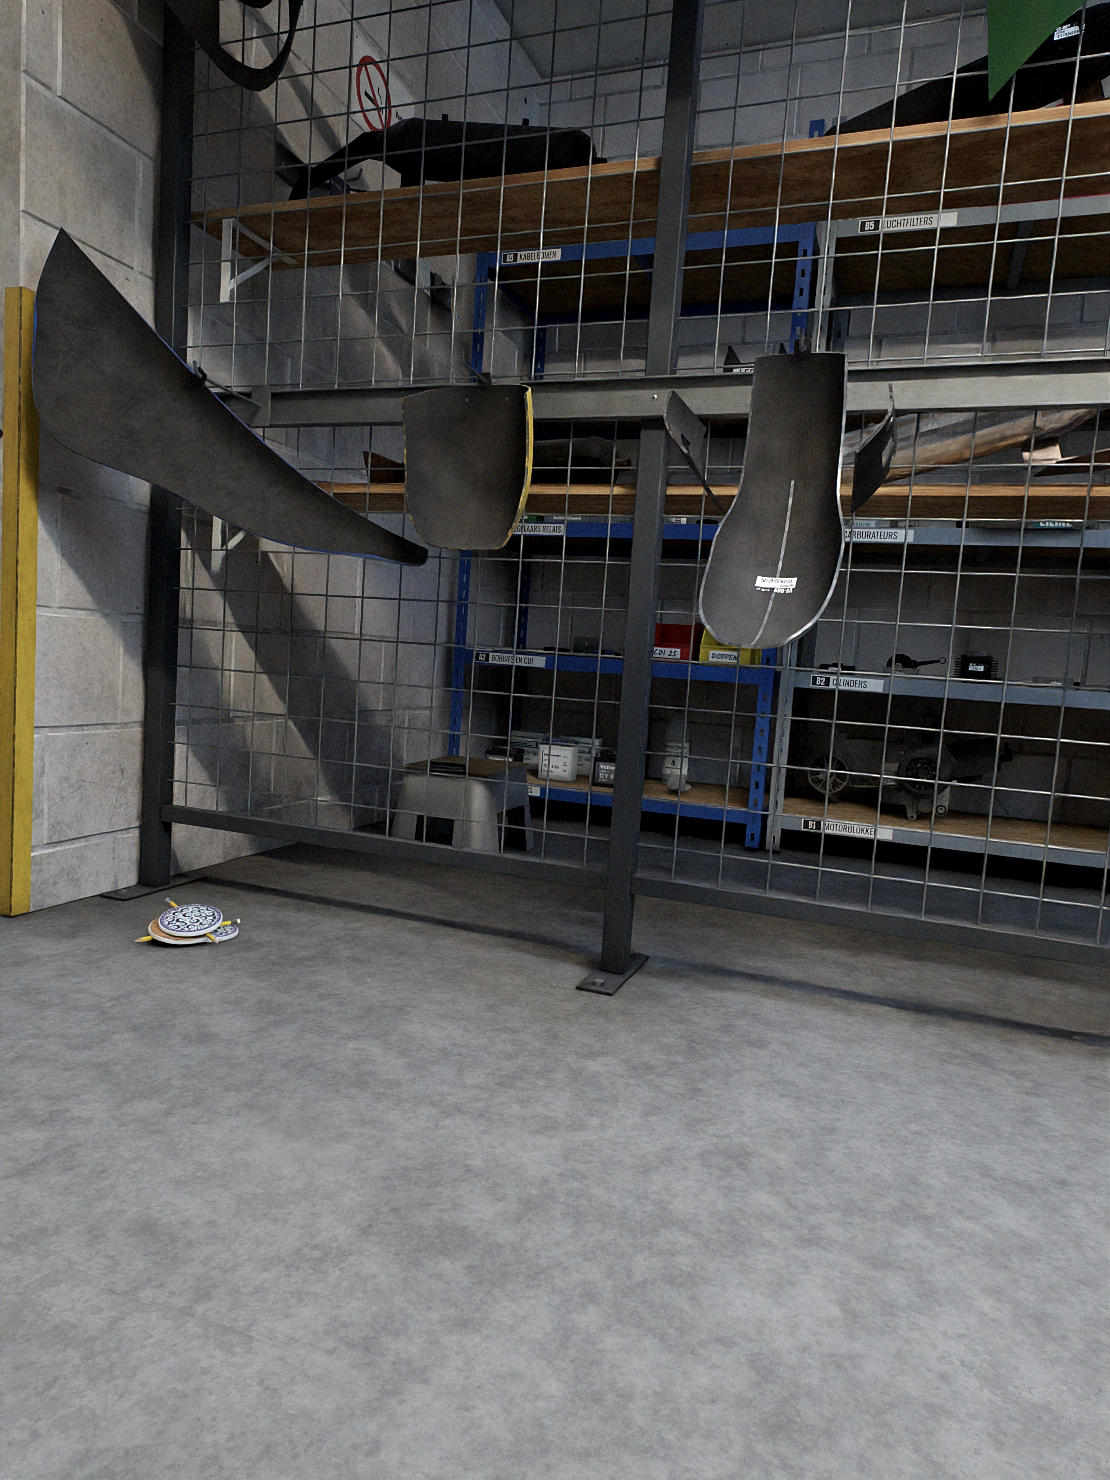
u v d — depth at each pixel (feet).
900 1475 2.060
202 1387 2.165
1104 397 4.173
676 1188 3.111
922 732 9.021
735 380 4.717
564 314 11.029
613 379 4.887
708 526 8.981
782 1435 2.143
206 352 6.458
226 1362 2.243
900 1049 4.416
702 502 4.876
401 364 8.782
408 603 9.297
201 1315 2.390
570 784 9.866
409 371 8.907
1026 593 9.566
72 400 5.042
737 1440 2.120
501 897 6.656
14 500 5.246
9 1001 4.266
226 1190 2.929
